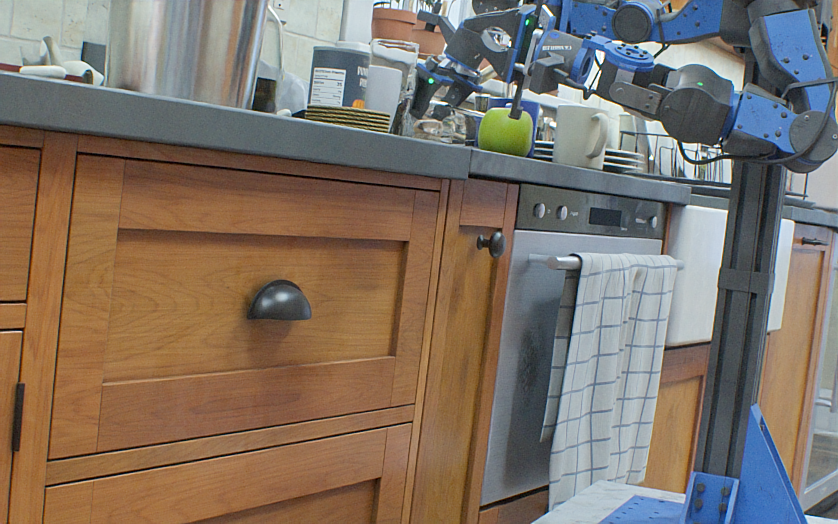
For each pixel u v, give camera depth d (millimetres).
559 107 2195
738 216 1738
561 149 2185
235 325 1398
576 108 2169
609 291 2091
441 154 1651
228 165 1340
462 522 1908
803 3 1557
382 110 1946
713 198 3197
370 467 1656
